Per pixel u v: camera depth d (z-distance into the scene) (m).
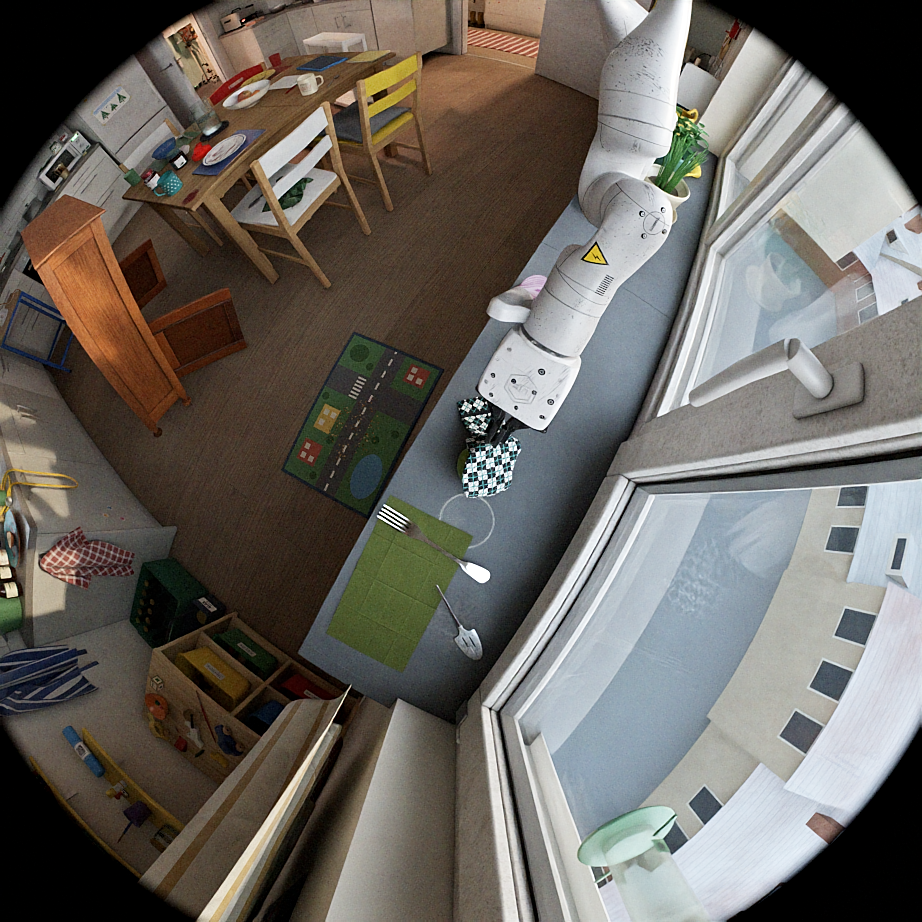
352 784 0.405
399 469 0.592
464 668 0.564
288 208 1.116
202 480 1.471
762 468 0.237
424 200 1.599
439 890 0.183
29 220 0.701
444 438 0.597
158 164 0.841
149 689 0.805
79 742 0.394
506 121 1.679
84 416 1.504
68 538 0.730
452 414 0.600
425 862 0.222
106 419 1.501
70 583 0.711
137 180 0.824
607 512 0.496
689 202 0.653
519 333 0.385
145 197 0.824
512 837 0.211
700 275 0.595
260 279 1.561
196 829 0.159
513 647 0.510
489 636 0.569
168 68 0.704
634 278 0.626
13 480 0.574
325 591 1.433
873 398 0.109
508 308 0.352
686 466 0.339
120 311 0.837
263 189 0.842
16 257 0.695
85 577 0.789
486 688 0.497
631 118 0.172
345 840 0.233
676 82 0.133
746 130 0.482
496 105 1.701
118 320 0.850
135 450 1.484
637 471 0.453
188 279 1.573
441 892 0.181
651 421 0.530
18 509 0.551
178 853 0.112
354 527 1.457
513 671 0.476
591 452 0.595
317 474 1.468
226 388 1.510
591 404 0.602
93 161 0.871
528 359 0.390
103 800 0.319
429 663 0.564
